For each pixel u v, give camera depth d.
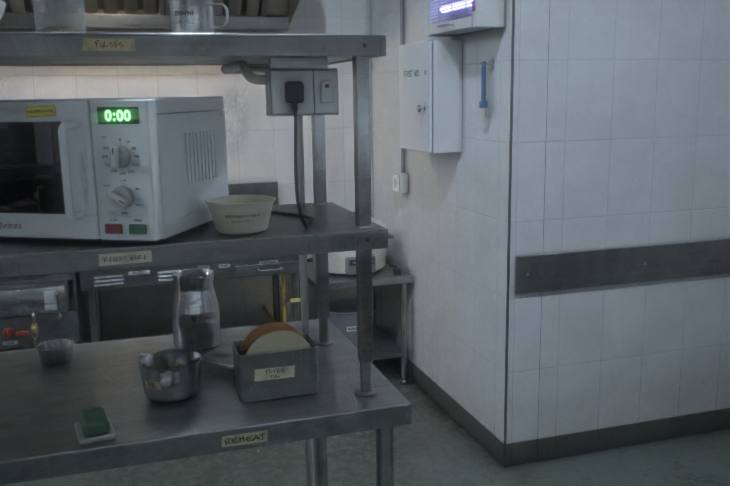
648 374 3.287
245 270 3.689
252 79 1.523
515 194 2.945
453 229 3.461
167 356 1.736
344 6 4.293
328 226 1.619
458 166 3.361
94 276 3.499
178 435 1.477
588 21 2.908
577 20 2.894
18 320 3.469
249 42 1.432
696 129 3.140
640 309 3.215
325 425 1.560
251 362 1.615
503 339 3.072
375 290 4.625
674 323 3.281
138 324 4.261
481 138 3.129
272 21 3.992
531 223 2.988
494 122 3.011
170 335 2.096
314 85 1.538
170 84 4.090
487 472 3.112
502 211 3.001
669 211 3.171
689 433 3.413
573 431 3.222
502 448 3.151
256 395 1.631
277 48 1.449
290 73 1.519
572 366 3.163
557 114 2.938
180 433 1.486
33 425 1.533
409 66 3.410
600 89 2.975
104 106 1.376
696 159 3.166
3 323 3.453
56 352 1.871
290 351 1.637
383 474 1.653
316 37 1.467
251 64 1.858
